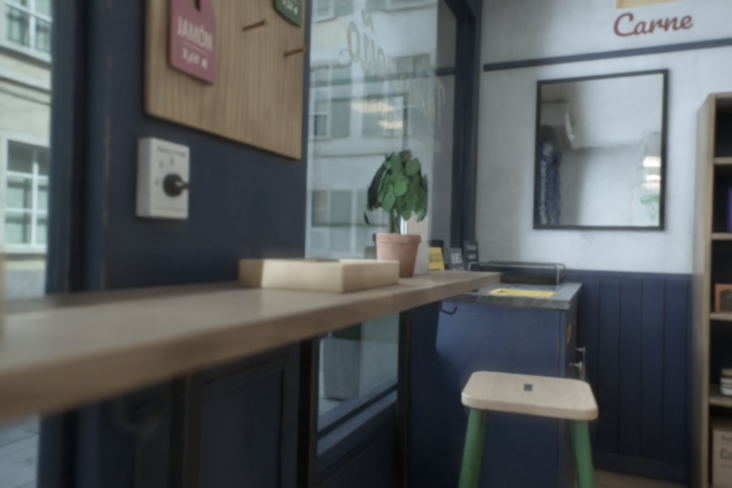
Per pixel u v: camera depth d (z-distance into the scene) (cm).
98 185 83.0
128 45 85.8
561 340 181.8
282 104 123.1
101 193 82.7
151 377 42.5
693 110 277.6
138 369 41.3
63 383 35.6
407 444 184.7
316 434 125.4
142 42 88.4
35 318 51.2
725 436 242.9
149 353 42.2
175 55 91.1
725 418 263.1
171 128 94.5
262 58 115.7
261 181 119.3
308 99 137.2
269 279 91.7
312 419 123.5
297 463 124.1
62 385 35.6
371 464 185.8
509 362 187.8
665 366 279.7
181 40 92.3
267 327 56.9
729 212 247.0
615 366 288.3
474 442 140.3
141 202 87.3
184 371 45.9
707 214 243.4
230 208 109.6
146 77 88.3
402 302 94.9
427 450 198.2
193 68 95.1
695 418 259.5
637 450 283.9
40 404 34.3
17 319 50.4
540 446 183.6
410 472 200.4
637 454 283.9
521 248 307.6
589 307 293.4
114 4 83.4
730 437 242.3
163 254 93.4
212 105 101.4
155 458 93.0
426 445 198.3
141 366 41.5
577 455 134.1
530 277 259.0
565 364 183.4
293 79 127.2
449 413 195.3
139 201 87.5
